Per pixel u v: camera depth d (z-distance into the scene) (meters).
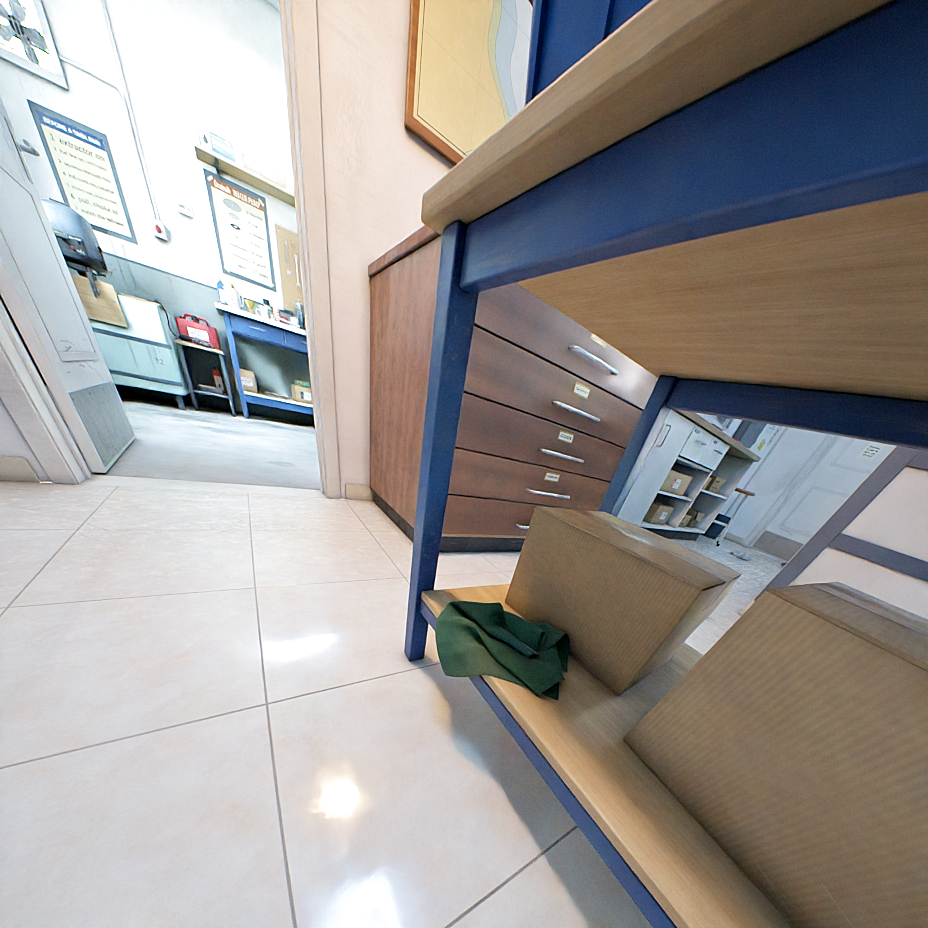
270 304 3.010
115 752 0.408
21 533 0.742
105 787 0.374
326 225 0.957
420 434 0.997
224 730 0.471
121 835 0.341
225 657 0.585
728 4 0.106
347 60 0.775
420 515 0.490
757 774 0.261
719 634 1.275
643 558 0.376
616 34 0.136
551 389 1.009
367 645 0.709
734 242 0.217
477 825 0.449
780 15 0.104
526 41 0.884
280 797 0.416
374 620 0.791
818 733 0.222
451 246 0.297
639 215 0.169
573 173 0.193
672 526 2.869
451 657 0.465
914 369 0.295
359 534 1.229
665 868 0.270
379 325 1.096
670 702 0.323
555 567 0.487
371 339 1.185
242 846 0.363
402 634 0.771
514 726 0.399
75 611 0.585
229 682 0.542
